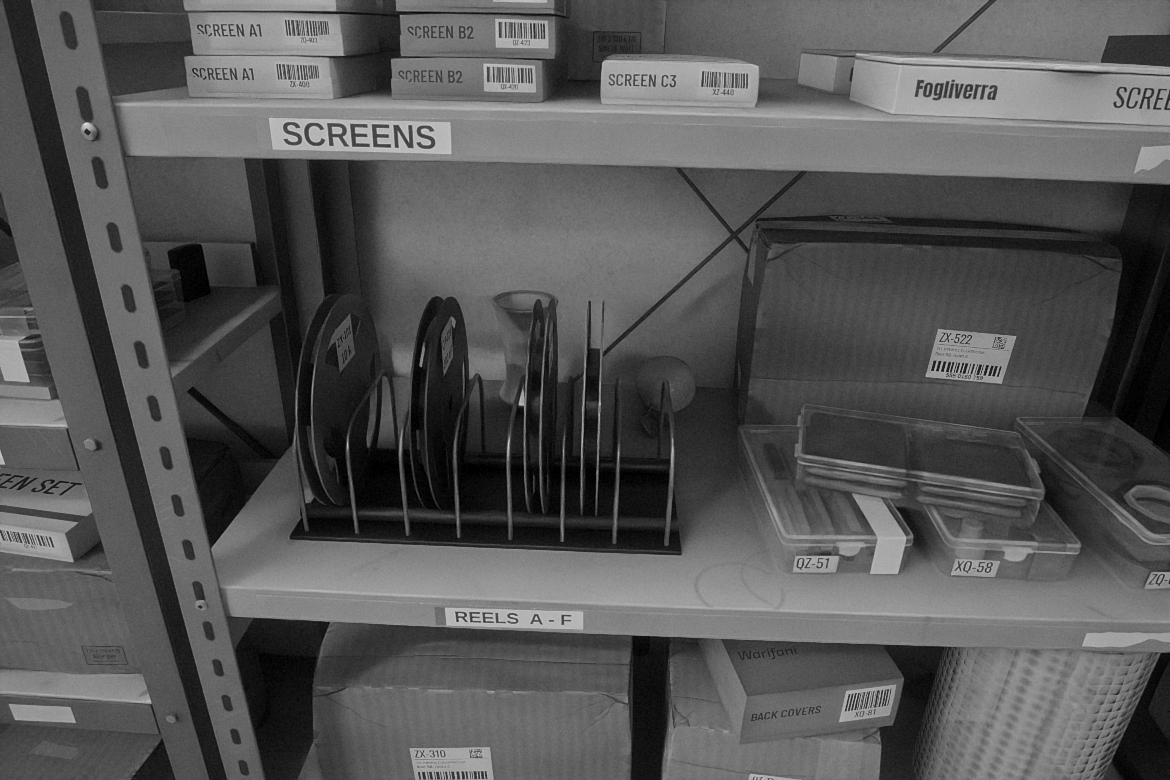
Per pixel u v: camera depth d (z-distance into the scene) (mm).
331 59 456
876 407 781
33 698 690
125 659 706
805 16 774
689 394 827
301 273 911
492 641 744
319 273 910
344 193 841
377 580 588
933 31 774
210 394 984
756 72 446
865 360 760
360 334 674
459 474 706
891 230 760
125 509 595
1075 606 572
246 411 992
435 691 690
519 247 887
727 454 773
